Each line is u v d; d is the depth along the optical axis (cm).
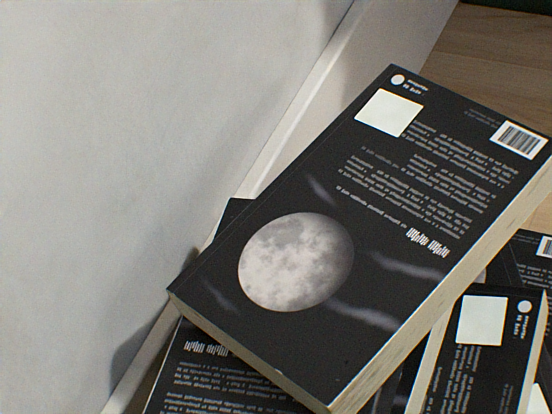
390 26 87.9
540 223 82.0
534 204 62.3
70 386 64.6
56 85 58.1
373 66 86.7
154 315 70.6
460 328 65.6
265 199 64.8
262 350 58.6
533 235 78.2
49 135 58.5
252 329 59.6
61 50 57.9
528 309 65.1
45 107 57.8
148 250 68.5
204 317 60.9
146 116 65.5
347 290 59.5
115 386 68.5
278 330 59.1
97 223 63.6
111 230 64.9
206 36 69.0
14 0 54.1
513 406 61.6
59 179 60.0
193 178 71.1
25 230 58.5
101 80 61.2
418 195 62.1
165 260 70.3
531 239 78.1
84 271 63.5
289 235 62.8
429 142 64.2
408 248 60.1
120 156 64.2
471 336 65.1
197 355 62.9
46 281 60.8
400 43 90.1
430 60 95.4
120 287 66.8
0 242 57.0
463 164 62.6
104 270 65.1
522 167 61.3
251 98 75.1
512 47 93.8
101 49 60.7
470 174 62.0
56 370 63.1
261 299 60.6
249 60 73.8
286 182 65.2
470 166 62.4
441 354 64.9
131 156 65.1
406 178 63.1
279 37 76.5
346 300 59.1
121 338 68.0
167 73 66.3
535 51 92.8
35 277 59.9
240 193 75.4
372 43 85.8
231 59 71.9
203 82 69.8
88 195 62.4
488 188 61.1
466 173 62.1
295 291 60.4
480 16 97.1
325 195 63.9
